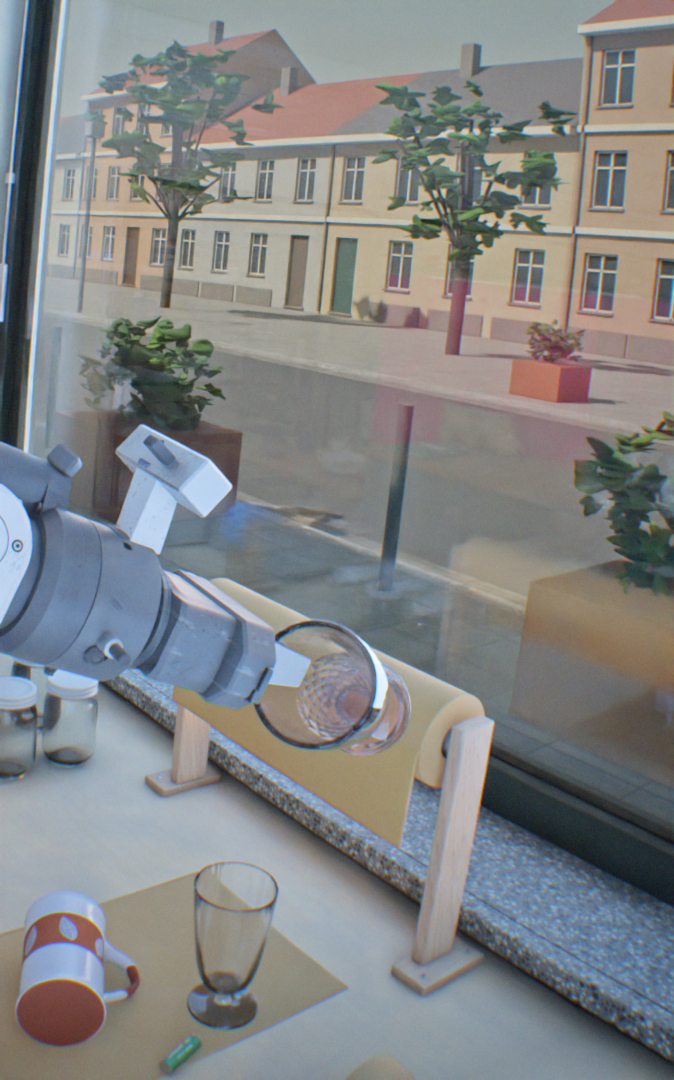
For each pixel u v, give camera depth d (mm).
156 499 576
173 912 1069
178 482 551
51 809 1266
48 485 560
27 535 501
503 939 988
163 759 1438
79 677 1404
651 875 1059
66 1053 828
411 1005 932
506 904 1041
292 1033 883
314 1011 917
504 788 1235
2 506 496
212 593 621
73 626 527
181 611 564
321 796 1070
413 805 1260
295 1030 887
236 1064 835
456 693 997
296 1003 928
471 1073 833
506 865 1122
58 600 519
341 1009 922
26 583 522
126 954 985
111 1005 902
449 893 988
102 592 535
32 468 558
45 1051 827
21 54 2368
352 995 945
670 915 1017
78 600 526
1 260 2445
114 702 1618
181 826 1257
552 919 1013
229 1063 836
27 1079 789
